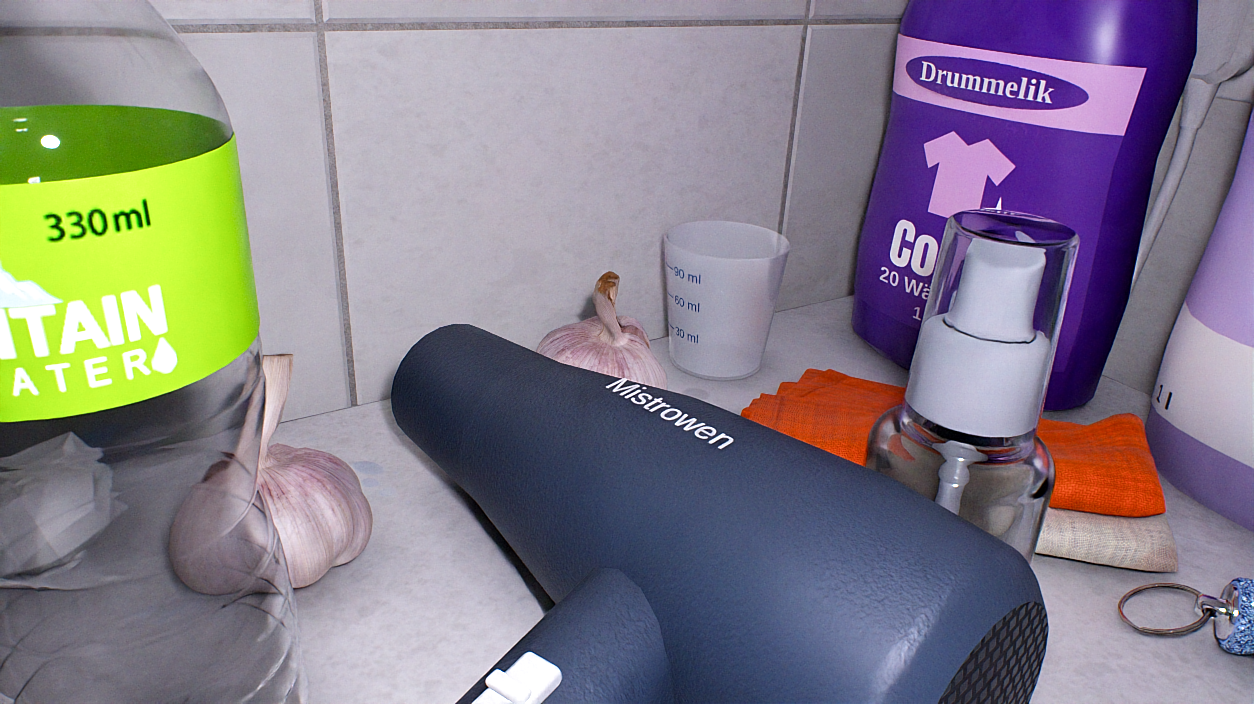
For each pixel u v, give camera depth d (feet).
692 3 1.411
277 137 1.156
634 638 0.659
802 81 1.596
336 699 0.796
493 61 1.273
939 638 0.569
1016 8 1.178
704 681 0.638
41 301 0.462
